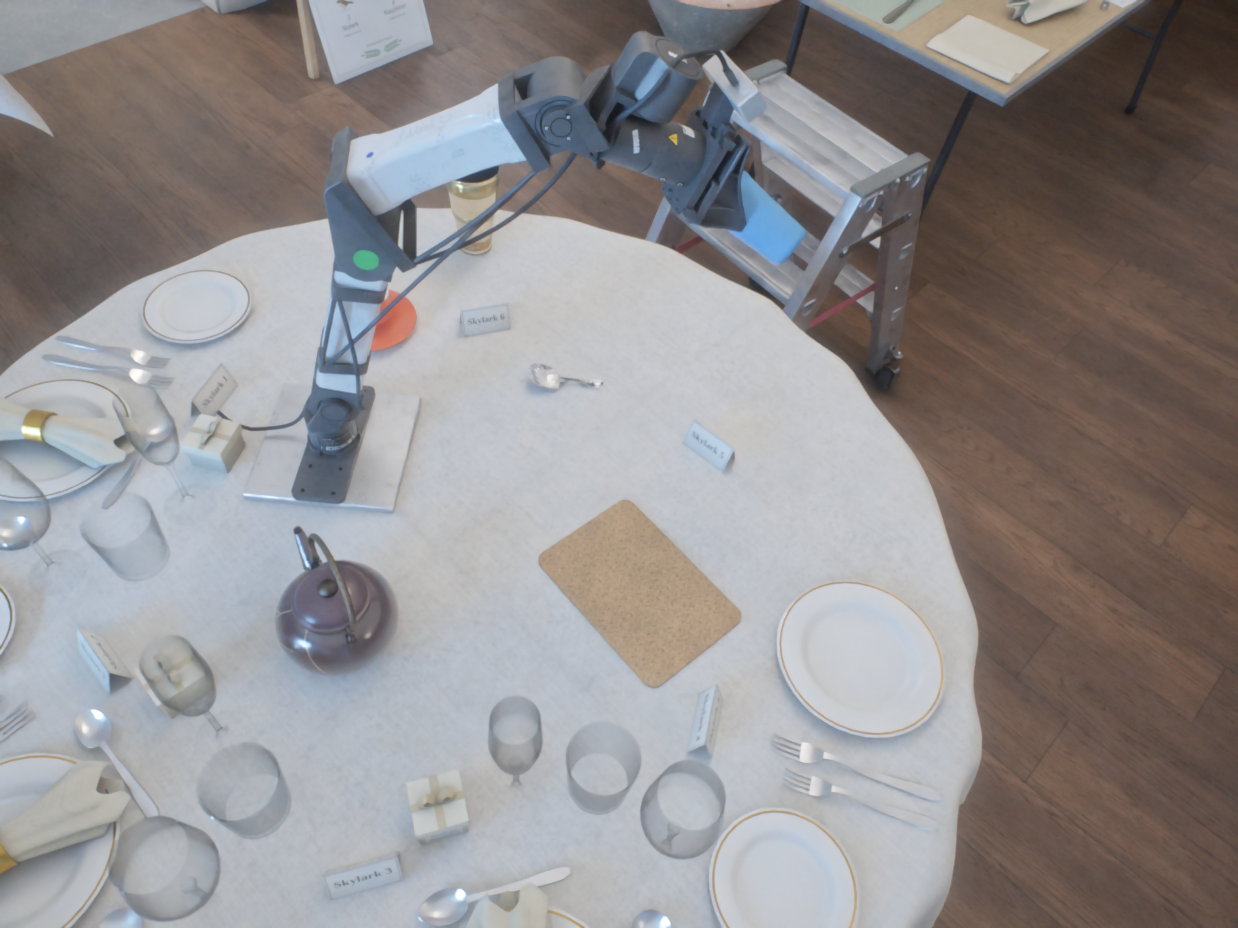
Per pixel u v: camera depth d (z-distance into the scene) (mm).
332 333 1060
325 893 939
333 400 1137
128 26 3215
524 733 1053
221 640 1092
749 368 1421
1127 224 2972
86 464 1208
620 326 1454
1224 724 1954
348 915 928
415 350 1390
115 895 923
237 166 2806
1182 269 2856
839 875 973
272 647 1092
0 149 2769
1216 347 2655
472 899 932
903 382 2478
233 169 2796
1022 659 2009
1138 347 2630
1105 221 2973
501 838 983
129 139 2844
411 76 3164
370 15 3083
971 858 1749
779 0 3125
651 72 832
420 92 3111
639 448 1311
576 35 3404
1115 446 2399
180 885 933
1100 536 2223
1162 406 2498
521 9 3485
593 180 2898
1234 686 2009
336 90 3081
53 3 3266
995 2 2196
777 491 1284
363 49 3116
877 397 2438
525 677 1093
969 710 1112
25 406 1259
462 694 1075
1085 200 3033
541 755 1040
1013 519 2233
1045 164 3138
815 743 1072
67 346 1343
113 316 1385
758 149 2095
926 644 1143
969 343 2587
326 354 1087
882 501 1288
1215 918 1718
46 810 924
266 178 2783
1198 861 1778
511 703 1073
